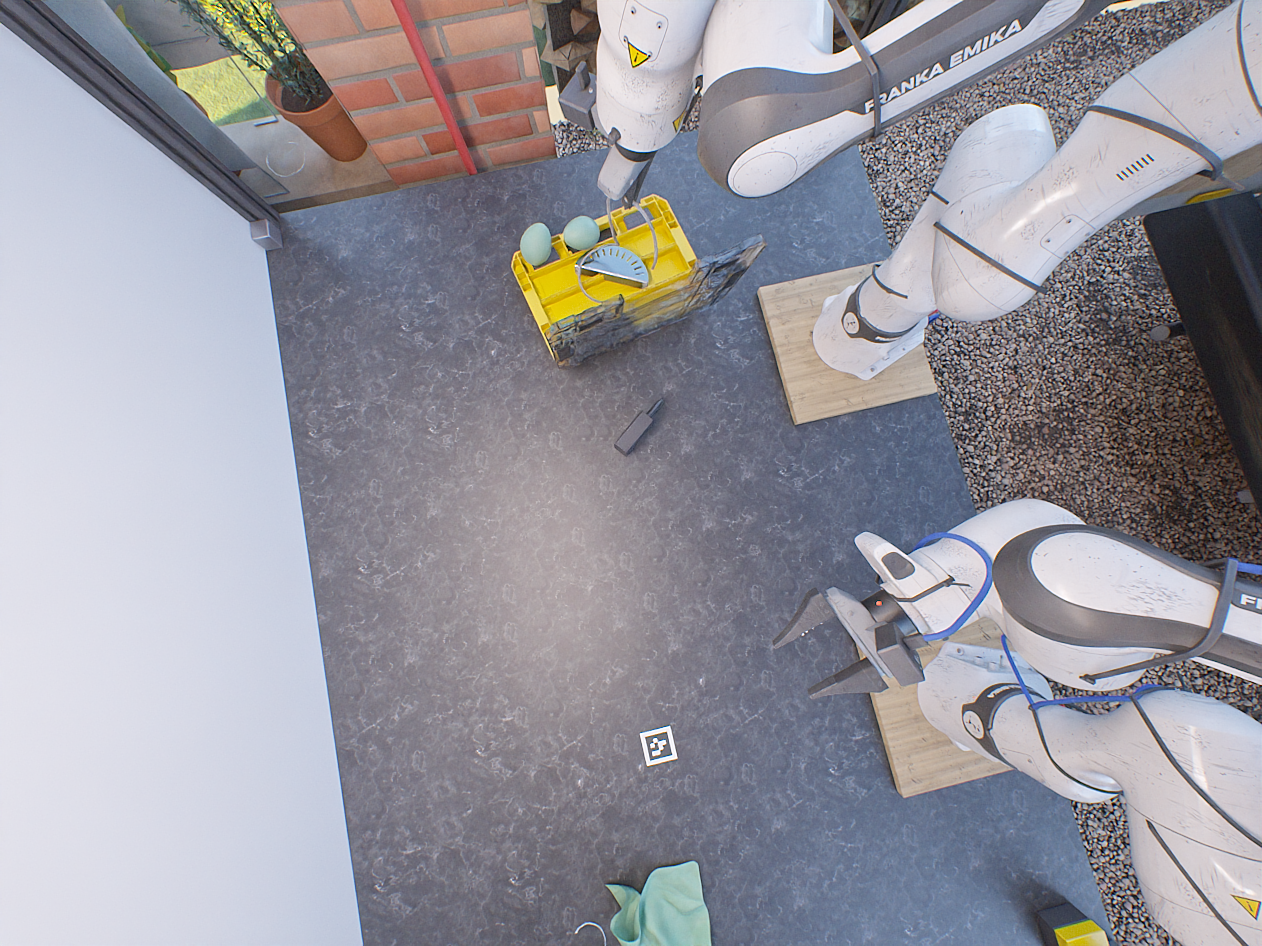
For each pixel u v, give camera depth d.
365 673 0.780
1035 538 0.343
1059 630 0.315
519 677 0.781
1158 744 0.434
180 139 0.683
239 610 0.643
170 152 0.690
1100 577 0.303
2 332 0.451
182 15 1.054
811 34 0.280
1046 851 0.753
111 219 0.587
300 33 0.783
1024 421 1.772
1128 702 0.475
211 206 0.764
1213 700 0.438
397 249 0.879
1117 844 1.579
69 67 0.564
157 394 0.595
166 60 1.126
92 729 0.450
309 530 0.810
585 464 0.829
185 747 0.532
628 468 0.828
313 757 0.714
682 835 0.752
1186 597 0.281
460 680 0.780
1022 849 0.754
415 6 0.783
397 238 0.881
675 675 0.784
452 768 0.762
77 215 0.547
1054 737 0.544
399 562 0.804
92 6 0.794
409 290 0.868
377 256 0.876
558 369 0.851
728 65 0.294
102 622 0.479
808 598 0.491
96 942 0.418
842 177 0.906
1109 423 1.765
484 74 0.919
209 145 1.046
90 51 0.571
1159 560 0.298
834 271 0.880
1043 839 0.756
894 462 0.834
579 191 0.897
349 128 1.187
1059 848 0.754
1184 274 1.409
